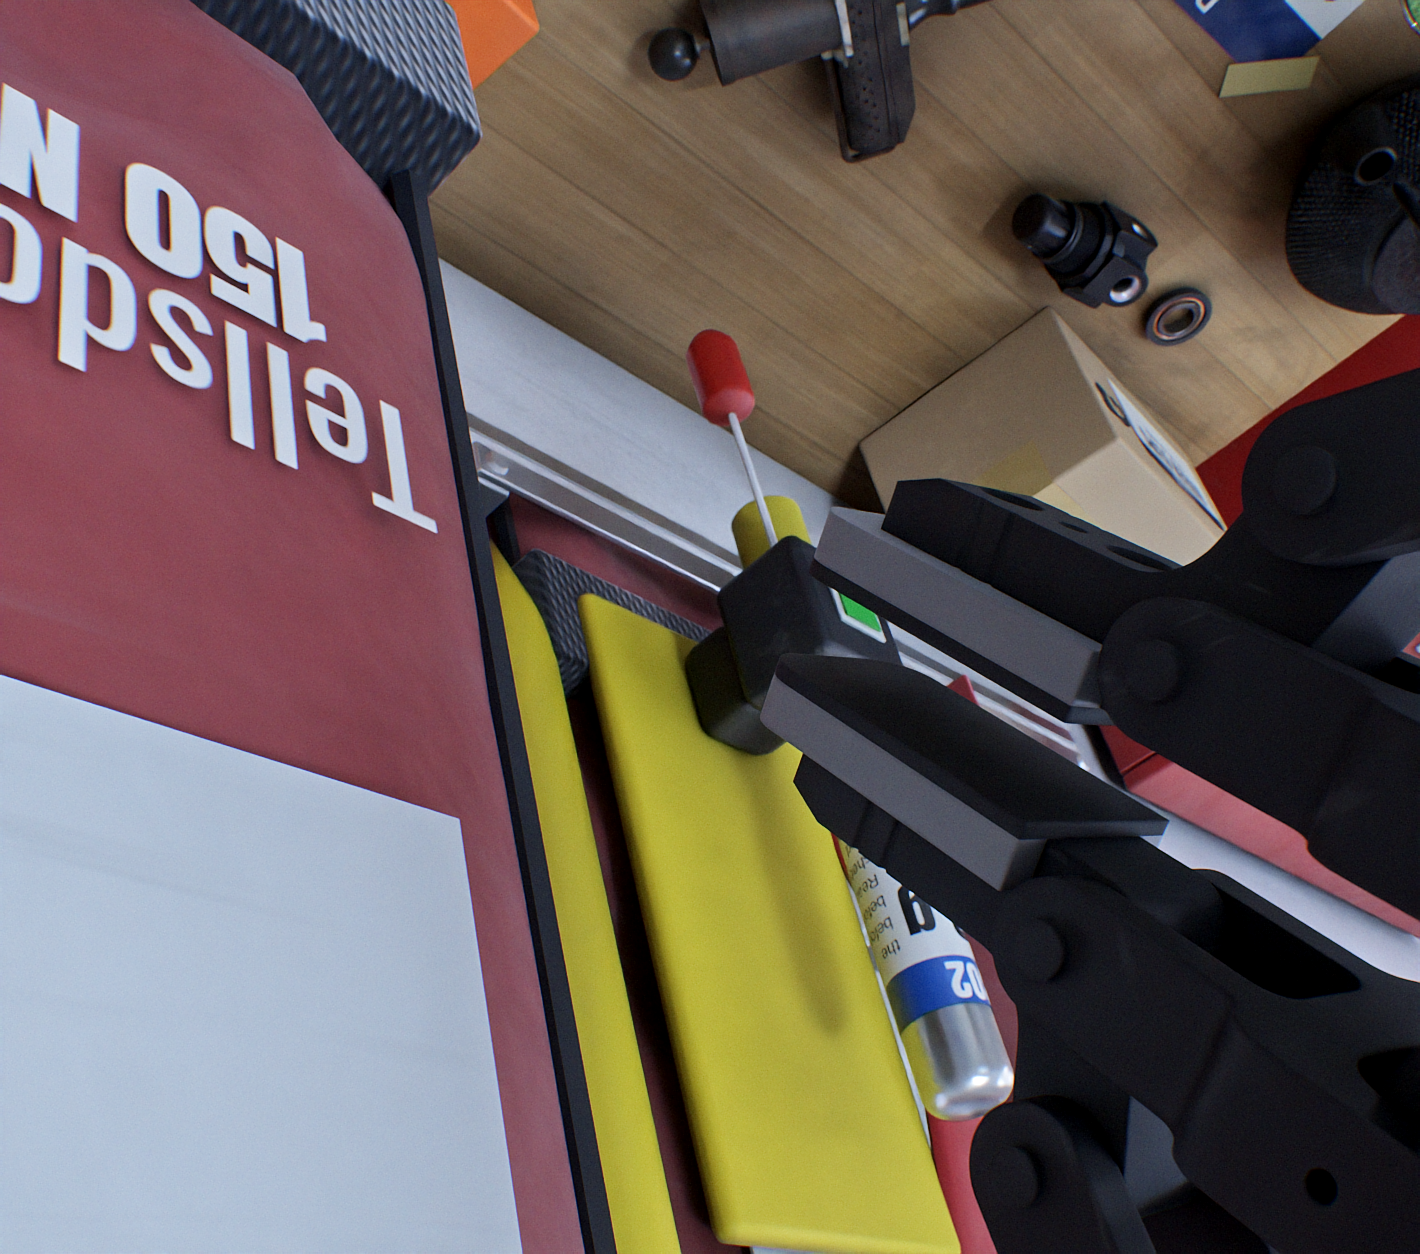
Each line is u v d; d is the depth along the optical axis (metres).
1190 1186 0.143
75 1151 0.130
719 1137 0.412
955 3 0.630
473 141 0.297
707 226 0.716
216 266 0.218
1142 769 0.997
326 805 0.173
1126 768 1.005
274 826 0.166
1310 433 0.121
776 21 0.611
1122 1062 0.130
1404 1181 0.108
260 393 0.210
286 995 0.154
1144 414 0.865
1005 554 0.148
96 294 0.196
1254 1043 0.116
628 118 0.664
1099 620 0.140
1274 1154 0.114
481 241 0.694
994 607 0.144
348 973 0.162
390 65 0.285
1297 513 0.122
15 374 0.179
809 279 0.754
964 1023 0.424
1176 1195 0.142
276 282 0.228
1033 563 0.146
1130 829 0.151
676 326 0.757
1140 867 0.144
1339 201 0.730
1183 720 0.128
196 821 0.158
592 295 0.731
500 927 0.194
